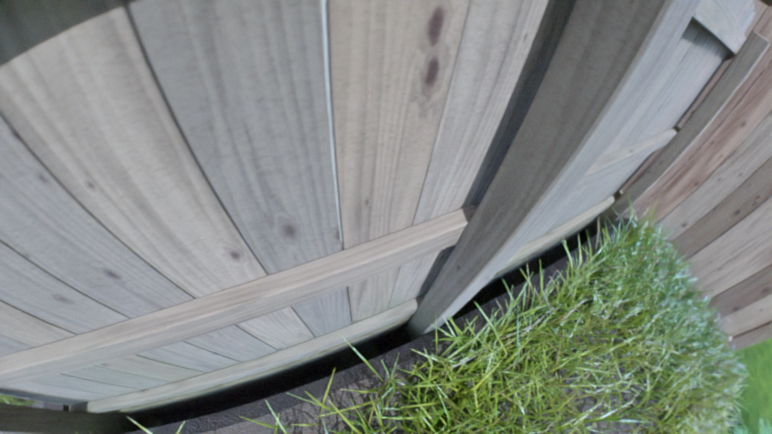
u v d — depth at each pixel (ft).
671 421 2.155
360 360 3.847
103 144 0.560
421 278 2.775
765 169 2.113
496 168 1.629
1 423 0.880
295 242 1.344
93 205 0.662
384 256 1.609
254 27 0.559
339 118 0.893
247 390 3.406
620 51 0.622
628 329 3.050
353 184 1.192
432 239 1.720
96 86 0.453
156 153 0.673
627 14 0.552
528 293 3.223
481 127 1.248
